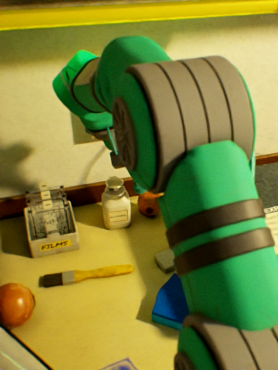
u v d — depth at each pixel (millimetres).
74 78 665
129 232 1045
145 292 922
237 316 341
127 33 916
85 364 798
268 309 346
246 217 359
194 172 360
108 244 1013
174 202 369
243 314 341
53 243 963
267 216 872
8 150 972
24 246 993
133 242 1022
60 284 919
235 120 374
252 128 382
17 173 1010
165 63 383
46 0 645
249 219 360
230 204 358
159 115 351
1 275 931
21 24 663
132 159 379
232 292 344
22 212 1055
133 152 372
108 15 696
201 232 353
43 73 905
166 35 946
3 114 925
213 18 959
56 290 912
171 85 363
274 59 1067
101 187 1090
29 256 973
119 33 911
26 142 976
